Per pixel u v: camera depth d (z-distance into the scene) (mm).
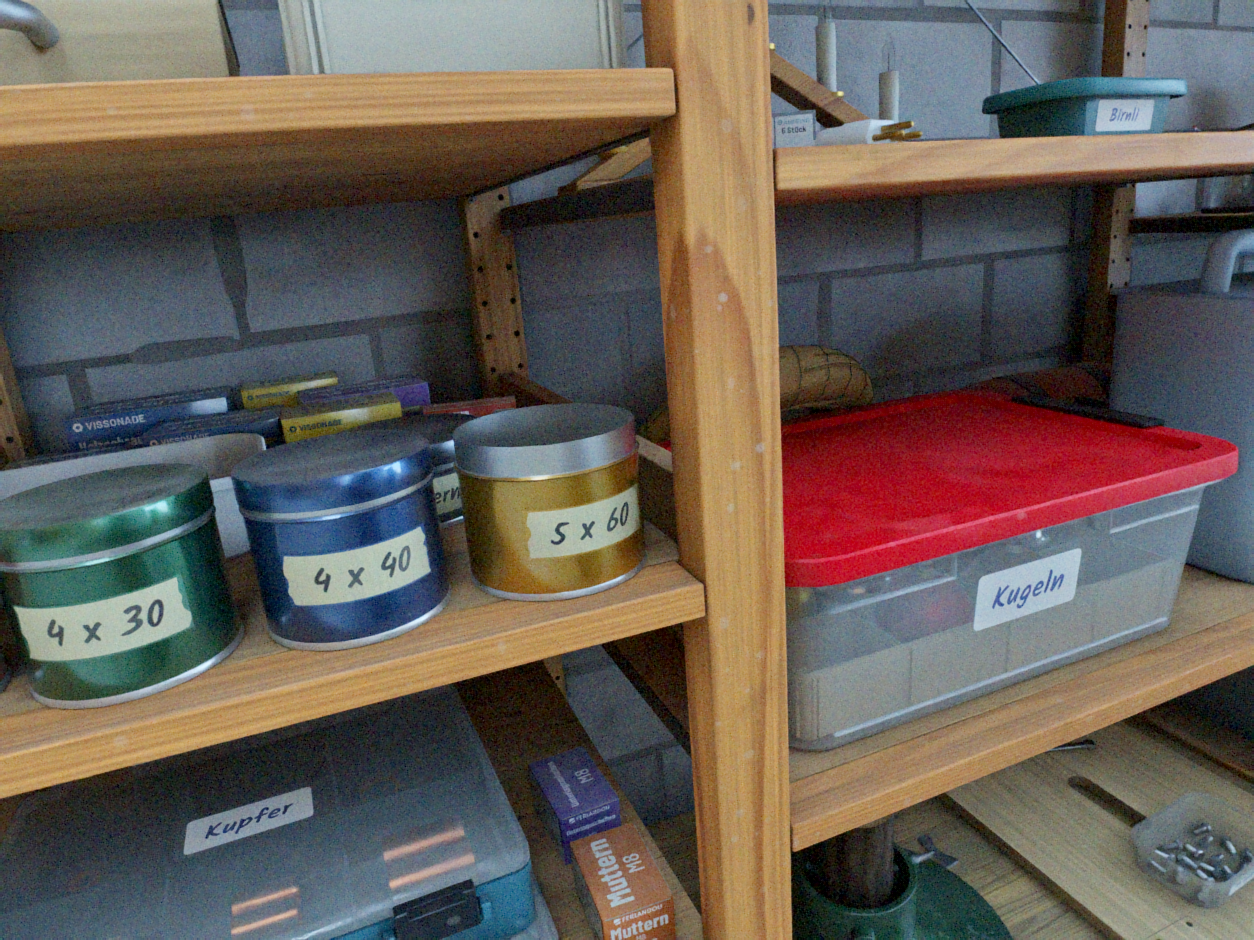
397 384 644
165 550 319
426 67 310
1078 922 842
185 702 315
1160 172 536
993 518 474
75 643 307
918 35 938
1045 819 969
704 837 449
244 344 755
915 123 964
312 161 371
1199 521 688
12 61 280
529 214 668
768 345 365
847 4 896
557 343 866
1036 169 398
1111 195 1043
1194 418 676
